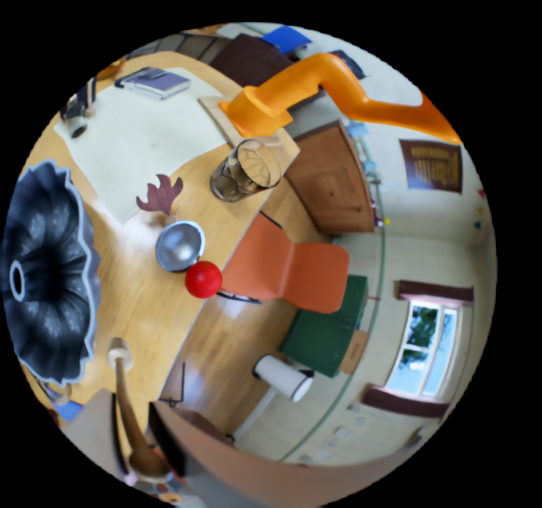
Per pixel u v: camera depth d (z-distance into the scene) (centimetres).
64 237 8.0
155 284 19.0
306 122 91.5
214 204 23.5
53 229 6.0
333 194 122.1
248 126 21.4
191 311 22.9
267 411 143.0
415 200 79.7
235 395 127.2
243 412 140.6
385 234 158.3
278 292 79.8
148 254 17.9
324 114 72.3
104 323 13.5
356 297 127.3
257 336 136.3
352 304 127.0
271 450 88.9
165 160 16.6
